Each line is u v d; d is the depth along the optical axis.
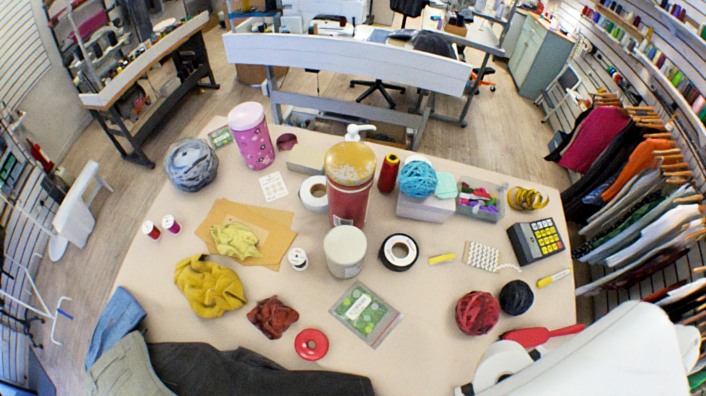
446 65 0.974
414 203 0.528
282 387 0.304
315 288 0.480
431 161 0.694
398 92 2.268
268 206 0.577
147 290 0.416
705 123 0.366
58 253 0.975
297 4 1.134
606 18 1.229
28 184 0.776
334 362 0.398
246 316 0.430
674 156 0.564
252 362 0.346
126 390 0.156
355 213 0.460
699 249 0.435
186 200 0.563
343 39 0.984
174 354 0.302
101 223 1.251
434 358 0.410
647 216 0.672
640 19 0.796
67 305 0.813
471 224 0.589
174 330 0.382
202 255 0.468
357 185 0.388
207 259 0.486
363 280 0.498
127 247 1.203
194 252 0.490
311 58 1.081
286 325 0.412
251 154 0.581
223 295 0.418
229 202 0.569
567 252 0.552
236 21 1.650
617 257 0.835
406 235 0.536
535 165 1.895
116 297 0.364
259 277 0.480
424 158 0.665
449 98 2.296
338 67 1.098
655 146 0.673
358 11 1.127
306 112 1.930
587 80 1.651
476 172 0.686
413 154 0.704
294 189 0.610
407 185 0.494
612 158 1.010
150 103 2.043
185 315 0.406
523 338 0.397
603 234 1.009
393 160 0.563
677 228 0.520
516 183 0.676
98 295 0.960
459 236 0.569
